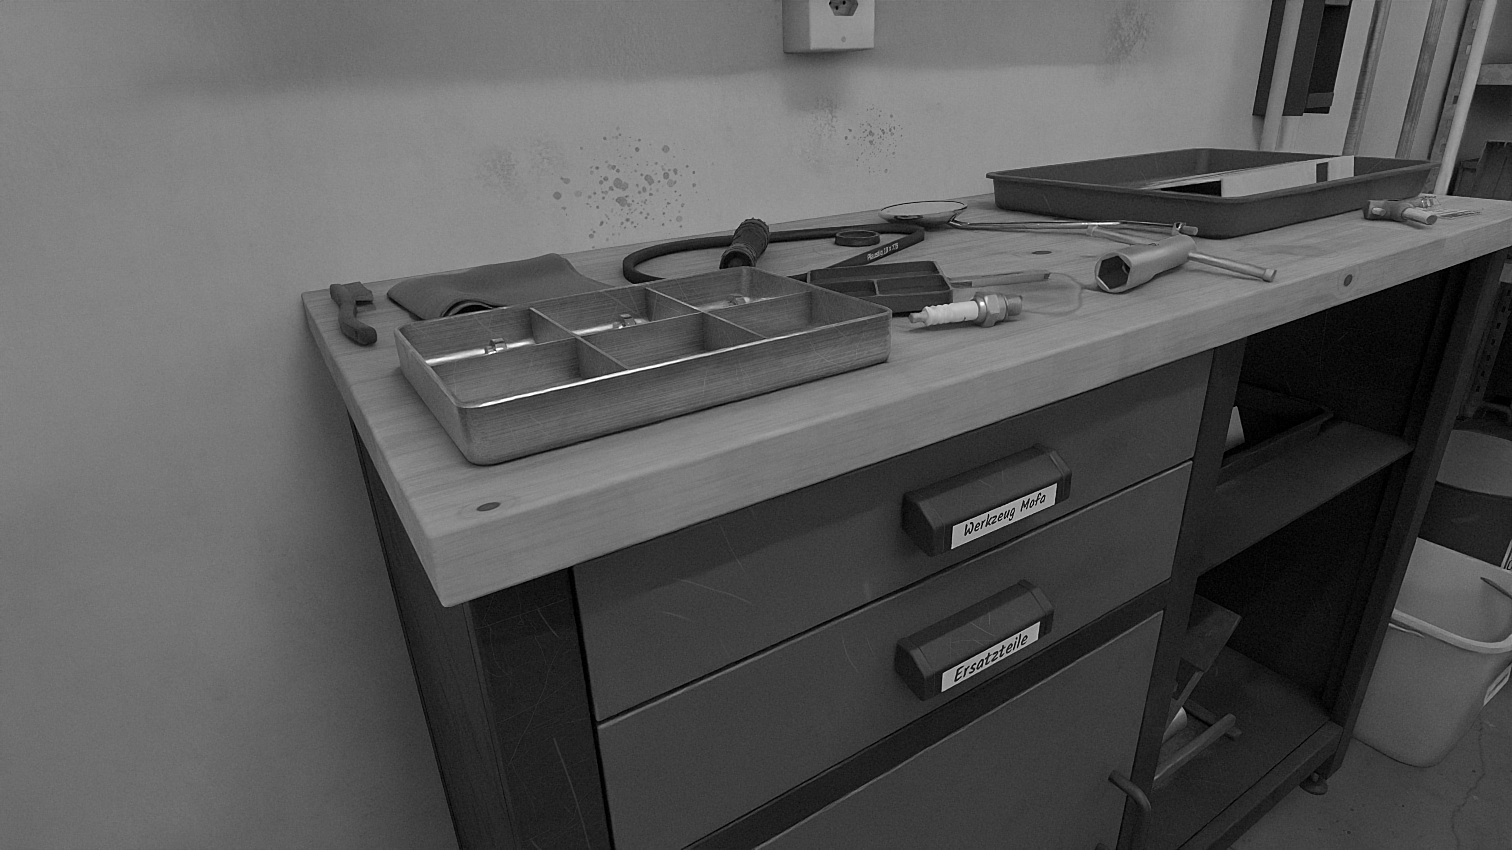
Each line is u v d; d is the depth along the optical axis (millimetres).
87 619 678
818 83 900
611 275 699
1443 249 748
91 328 619
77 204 592
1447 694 1186
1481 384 2432
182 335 653
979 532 479
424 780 906
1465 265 936
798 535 438
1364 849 1137
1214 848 1005
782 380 423
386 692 848
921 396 424
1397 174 872
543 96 747
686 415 400
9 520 628
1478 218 816
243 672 762
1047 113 1109
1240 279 613
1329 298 648
